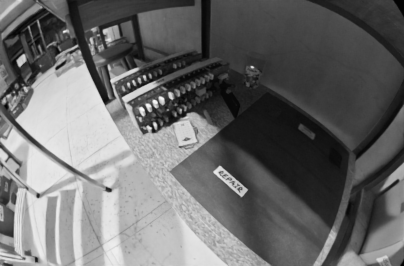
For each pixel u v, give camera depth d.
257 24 0.504
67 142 0.797
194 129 0.469
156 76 0.541
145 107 0.396
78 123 0.912
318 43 0.350
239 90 0.605
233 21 0.581
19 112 1.137
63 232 0.434
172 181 0.363
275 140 0.419
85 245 0.424
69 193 0.577
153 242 0.481
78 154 0.738
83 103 1.072
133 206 0.574
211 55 0.851
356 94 0.315
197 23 0.752
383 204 0.194
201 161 0.382
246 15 0.508
